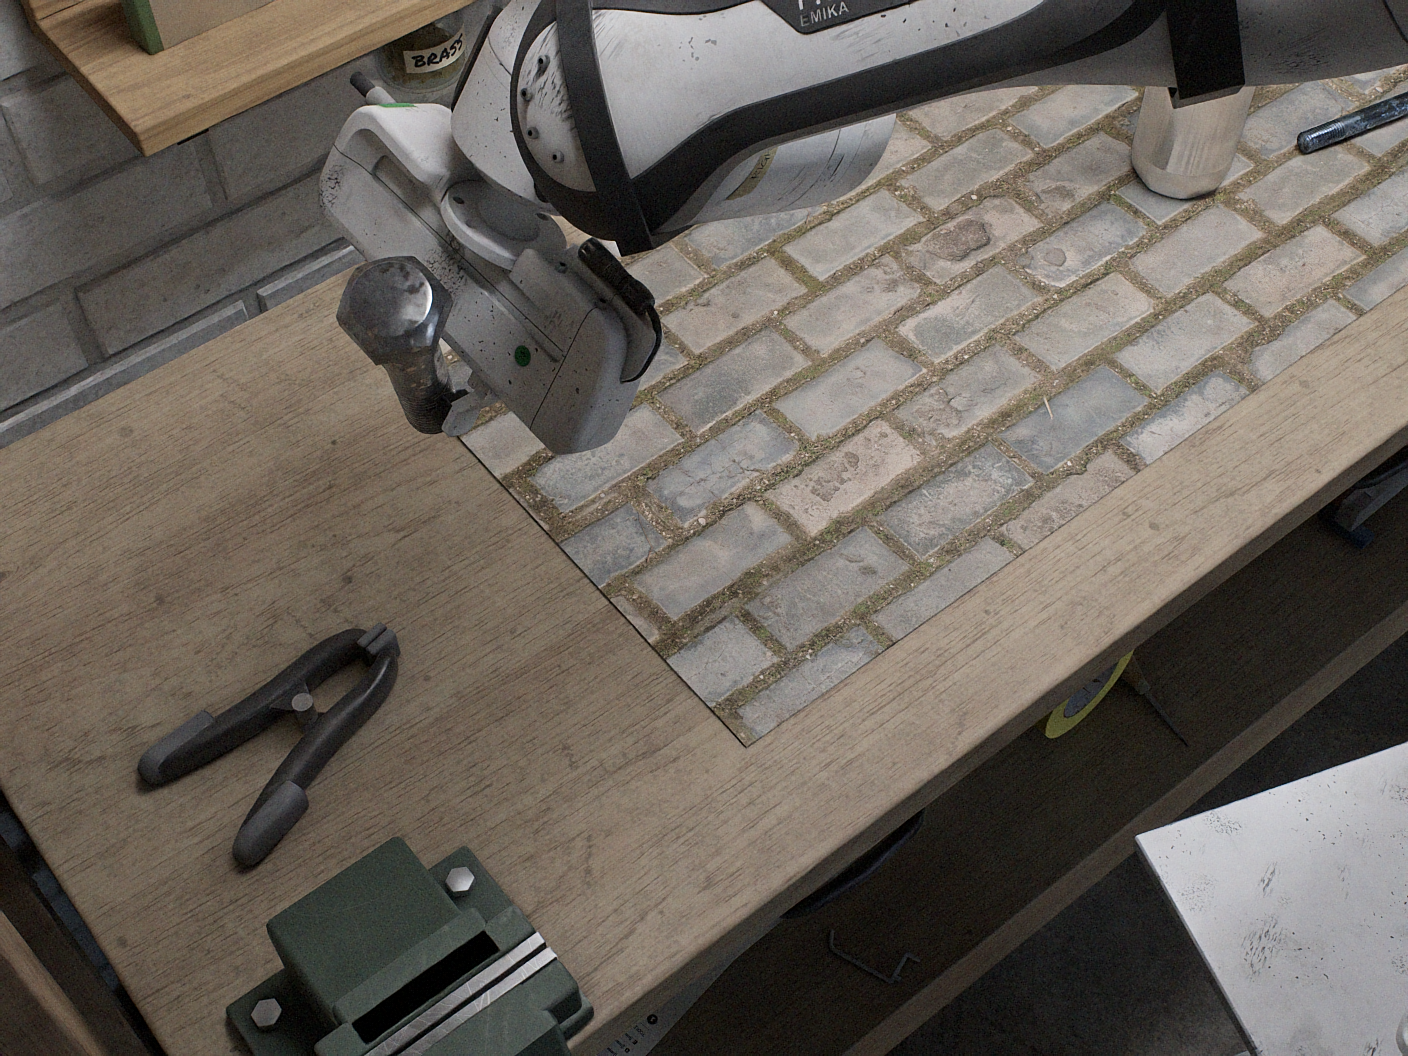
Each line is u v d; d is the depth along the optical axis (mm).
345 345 1211
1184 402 1168
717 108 624
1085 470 1135
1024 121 1336
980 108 1345
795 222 1274
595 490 1131
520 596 1085
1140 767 1739
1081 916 1910
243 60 962
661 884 969
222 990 937
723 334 1210
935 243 1260
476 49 801
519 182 785
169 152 1122
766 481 1133
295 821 989
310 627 1073
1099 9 562
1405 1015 1007
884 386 1180
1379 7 558
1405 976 1027
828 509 1119
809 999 1602
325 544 1110
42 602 1087
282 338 1215
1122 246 1255
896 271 1244
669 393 1179
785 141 630
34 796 1007
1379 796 1096
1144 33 570
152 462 1151
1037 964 1878
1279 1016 1014
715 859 978
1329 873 1066
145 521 1123
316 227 1242
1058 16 566
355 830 991
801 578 1088
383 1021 795
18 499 1135
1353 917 1049
